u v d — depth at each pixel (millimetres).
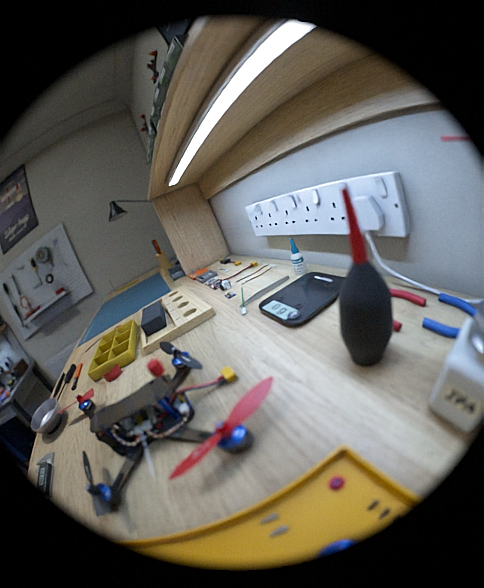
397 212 192
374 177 194
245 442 140
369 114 147
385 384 139
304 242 430
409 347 156
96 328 650
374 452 93
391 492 56
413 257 221
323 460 98
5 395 657
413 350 150
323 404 154
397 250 242
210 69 114
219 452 145
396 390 128
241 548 54
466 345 67
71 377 369
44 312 1120
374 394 137
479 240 112
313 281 342
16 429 896
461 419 57
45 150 834
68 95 545
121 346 386
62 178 995
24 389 859
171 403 197
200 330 363
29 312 1002
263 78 150
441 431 70
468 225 120
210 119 212
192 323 378
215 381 224
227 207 654
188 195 710
